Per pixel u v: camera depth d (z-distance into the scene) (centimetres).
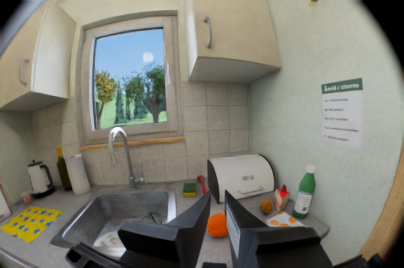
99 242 46.0
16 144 44.8
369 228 14.4
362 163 19.7
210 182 64.3
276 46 43.6
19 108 41.7
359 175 20.5
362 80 16.2
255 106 74.5
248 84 75.4
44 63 36.1
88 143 73.8
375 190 15.1
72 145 67.2
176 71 73.4
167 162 78.2
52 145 64.4
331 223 28.1
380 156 14.3
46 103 53.9
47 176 58.0
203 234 8.8
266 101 63.4
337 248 22.9
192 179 82.0
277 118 57.1
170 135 80.8
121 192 66.4
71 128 65.1
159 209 69.5
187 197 61.4
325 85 28.9
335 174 29.1
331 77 25.9
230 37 40.9
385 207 11.0
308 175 34.0
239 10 38.3
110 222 62.8
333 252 23.9
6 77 25.4
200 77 64.9
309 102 37.3
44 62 35.9
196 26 38.5
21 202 40.6
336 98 26.1
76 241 35.7
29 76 30.1
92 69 65.7
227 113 77.3
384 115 12.3
